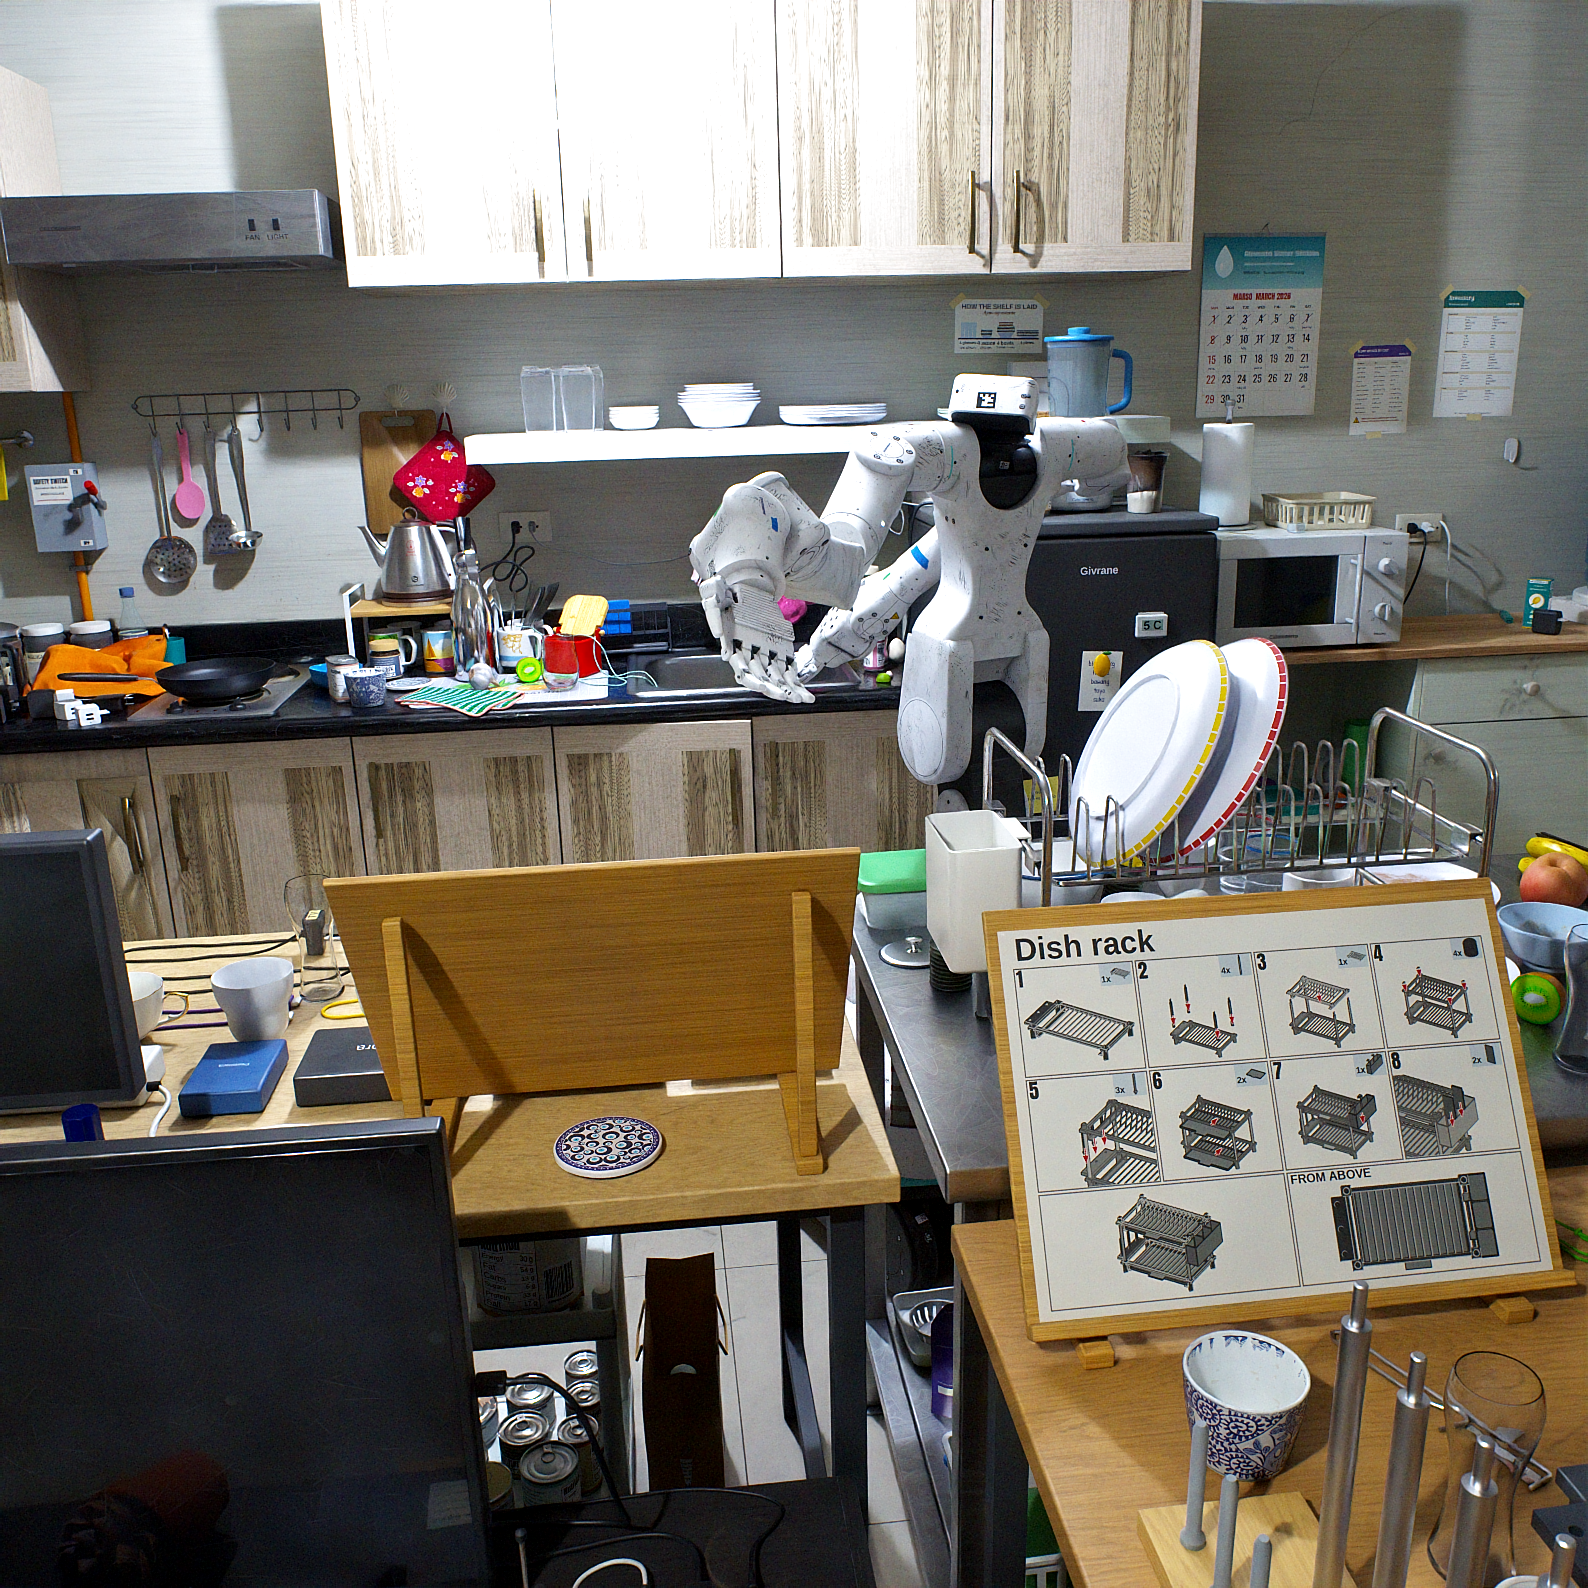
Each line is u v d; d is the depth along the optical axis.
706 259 2.877
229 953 1.780
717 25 2.758
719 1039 1.352
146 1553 1.082
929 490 2.106
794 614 3.378
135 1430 1.051
